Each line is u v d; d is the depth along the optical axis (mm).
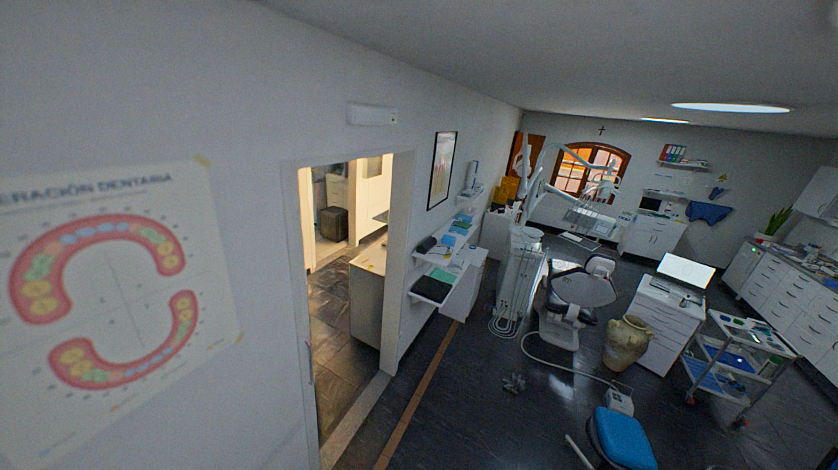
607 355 2717
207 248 717
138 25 506
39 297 484
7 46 397
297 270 1024
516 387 2401
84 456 602
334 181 4770
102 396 601
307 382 1269
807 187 3869
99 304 557
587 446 2055
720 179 4610
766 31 510
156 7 521
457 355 2703
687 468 1989
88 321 549
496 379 2500
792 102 1247
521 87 1783
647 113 2849
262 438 1103
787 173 4249
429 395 2295
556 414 2256
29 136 433
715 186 4666
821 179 3708
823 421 2452
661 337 2632
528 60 968
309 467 1506
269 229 874
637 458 1488
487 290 3764
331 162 1036
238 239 789
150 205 589
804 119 1869
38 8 412
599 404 2377
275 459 1215
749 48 610
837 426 2422
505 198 4827
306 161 928
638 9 476
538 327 3191
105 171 516
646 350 2525
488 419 2163
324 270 3809
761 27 496
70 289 515
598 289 2472
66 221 489
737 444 2185
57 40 433
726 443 2183
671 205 5007
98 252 536
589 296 2583
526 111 5617
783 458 2124
